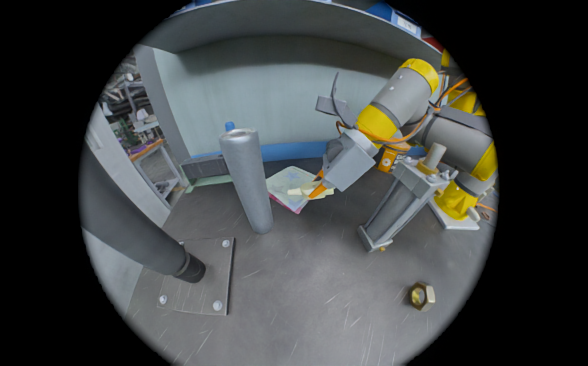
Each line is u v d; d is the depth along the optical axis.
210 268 0.187
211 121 0.378
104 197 0.054
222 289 0.163
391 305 0.136
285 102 0.379
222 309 0.140
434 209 0.263
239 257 0.215
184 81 0.274
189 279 0.151
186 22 0.113
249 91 0.340
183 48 0.202
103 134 0.494
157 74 0.232
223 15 0.126
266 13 0.142
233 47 0.246
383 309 0.135
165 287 0.149
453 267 0.149
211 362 0.087
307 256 0.216
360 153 0.157
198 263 0.171
